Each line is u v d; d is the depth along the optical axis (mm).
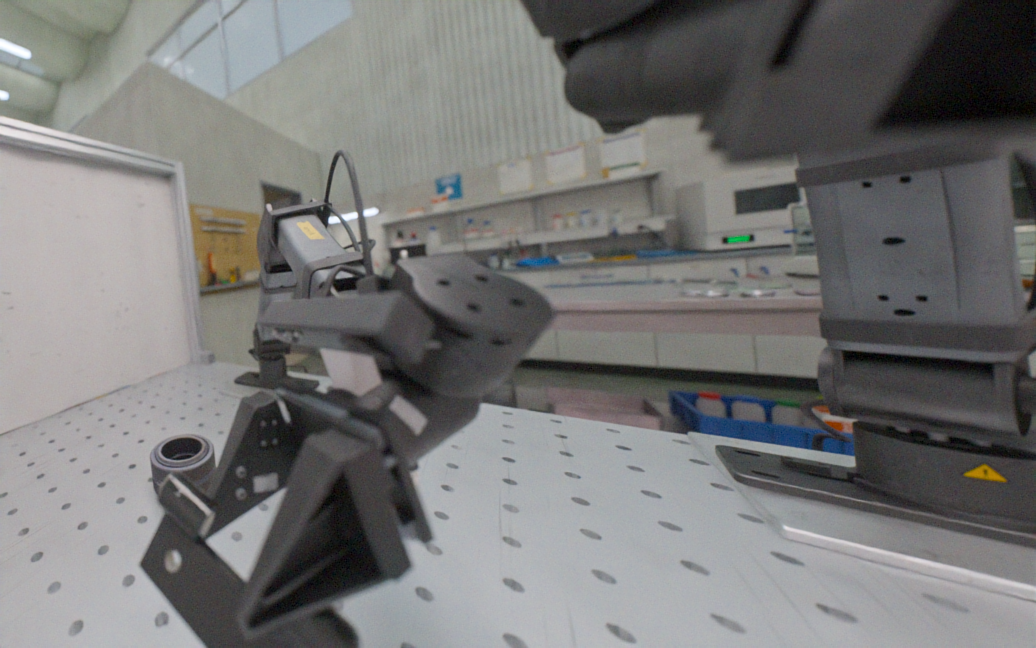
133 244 909
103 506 394
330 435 166
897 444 258
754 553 251
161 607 263
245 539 320
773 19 93
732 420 1143
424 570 268
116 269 865
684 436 397
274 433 227
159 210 987
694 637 204
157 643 237
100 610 266
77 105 8751
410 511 161
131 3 6659
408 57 3429
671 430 1296
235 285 2465
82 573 303
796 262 1218
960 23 67
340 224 4097
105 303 838
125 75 7062
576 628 216
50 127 10149
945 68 70
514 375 2524
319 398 204
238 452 218
